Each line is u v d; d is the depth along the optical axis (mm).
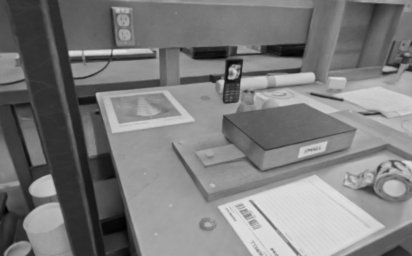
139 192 441
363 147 580
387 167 455
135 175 481
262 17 988
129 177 475
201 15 886
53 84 267
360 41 1232
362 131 651
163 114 719
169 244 354
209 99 847
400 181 432
